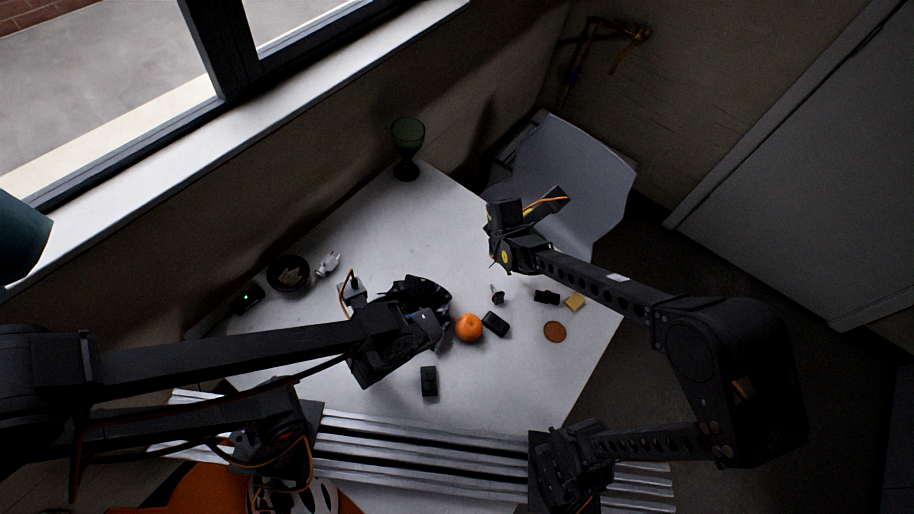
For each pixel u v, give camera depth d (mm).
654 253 2091
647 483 834
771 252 1933
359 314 573
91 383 336
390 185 1184
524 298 1046
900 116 1361
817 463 1645
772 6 1377
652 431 503
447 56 1196
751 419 375
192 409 418
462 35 1196
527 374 947
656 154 1965
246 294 941
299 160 937
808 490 1589
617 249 2078
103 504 1097
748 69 1530
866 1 1242
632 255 2069
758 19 1421
